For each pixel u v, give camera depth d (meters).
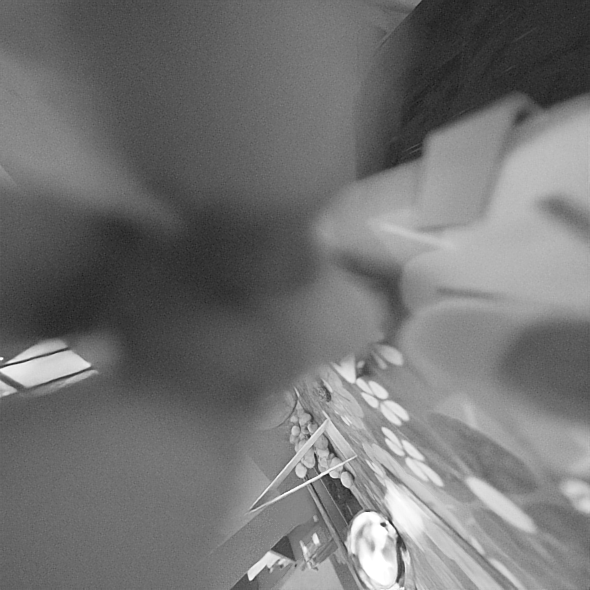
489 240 0.054
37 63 0.310
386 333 0.106
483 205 0.051
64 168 0.361
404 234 0.073
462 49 0.203
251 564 1.109
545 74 0.172
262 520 1.275
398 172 0.066
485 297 0.061
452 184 0.054
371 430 0.182
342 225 0.098
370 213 0.082
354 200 0.086
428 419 0.108
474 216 0.053
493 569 0.114
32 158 0.339
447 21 0.204
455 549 0.147
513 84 0.187
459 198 0.054
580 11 0.149
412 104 0.256
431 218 0.062
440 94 0.231
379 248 0.086
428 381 0.096
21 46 0.298
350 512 0.539
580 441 0.057
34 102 0.321
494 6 0.178
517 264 0.051
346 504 0.556
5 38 0.289
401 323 0.094
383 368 0.123
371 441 0.195
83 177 0.377
